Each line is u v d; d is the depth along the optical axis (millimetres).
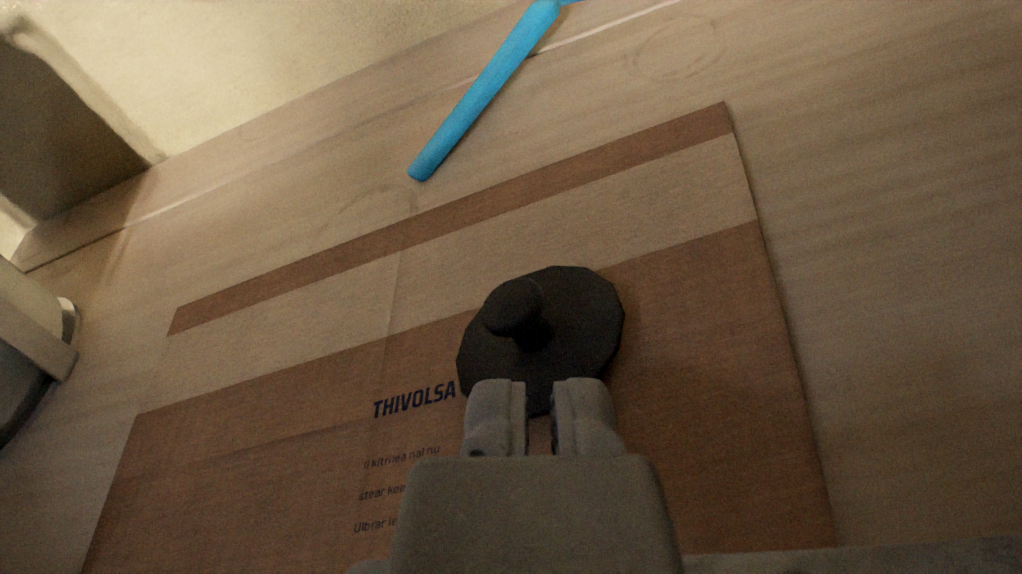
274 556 264
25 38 497
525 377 248
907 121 256
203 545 284
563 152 338
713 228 263
